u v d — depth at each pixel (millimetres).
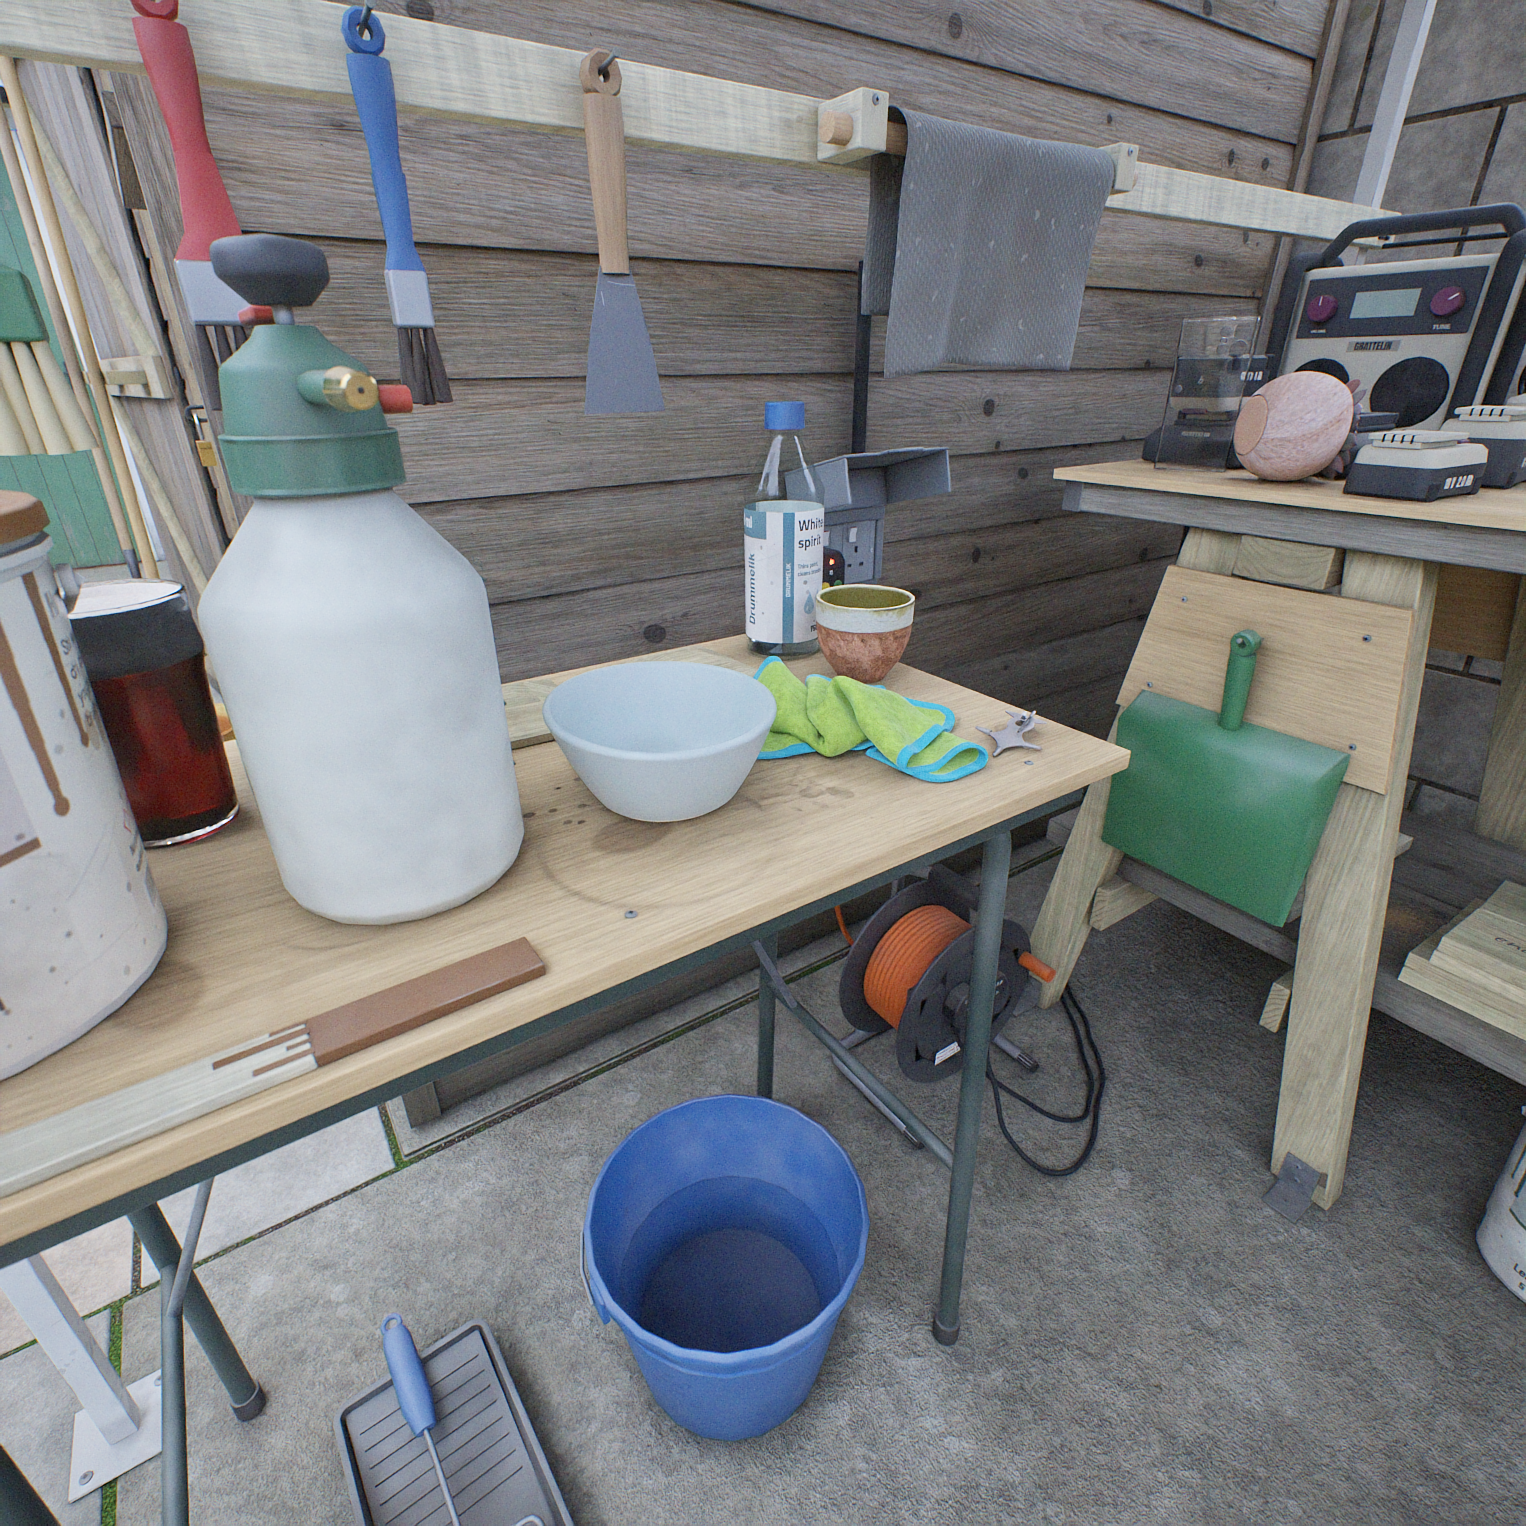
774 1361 717
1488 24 1279
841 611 692
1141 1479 790
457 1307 943
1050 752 603
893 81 994
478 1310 939
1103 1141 1134
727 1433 804
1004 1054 1280
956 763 581
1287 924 1058
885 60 982
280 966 395
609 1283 811
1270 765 883
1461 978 910
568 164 832
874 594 760
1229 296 1521
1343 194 1482
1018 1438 821
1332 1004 962
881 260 768
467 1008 367
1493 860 1188
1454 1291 946
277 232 725
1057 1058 1271
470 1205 1058
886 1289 955
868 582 1207
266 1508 777
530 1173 1099
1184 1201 1051
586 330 900
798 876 459
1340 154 1471
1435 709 1565
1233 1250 993
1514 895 983
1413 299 1032
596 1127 1165
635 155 864
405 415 832
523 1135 1154
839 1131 1154
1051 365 883
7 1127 312
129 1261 997
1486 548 723
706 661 732
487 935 414
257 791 400
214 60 487
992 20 1038
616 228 617
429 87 549
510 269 840
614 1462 807
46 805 324
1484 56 1291
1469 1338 900
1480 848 1218
